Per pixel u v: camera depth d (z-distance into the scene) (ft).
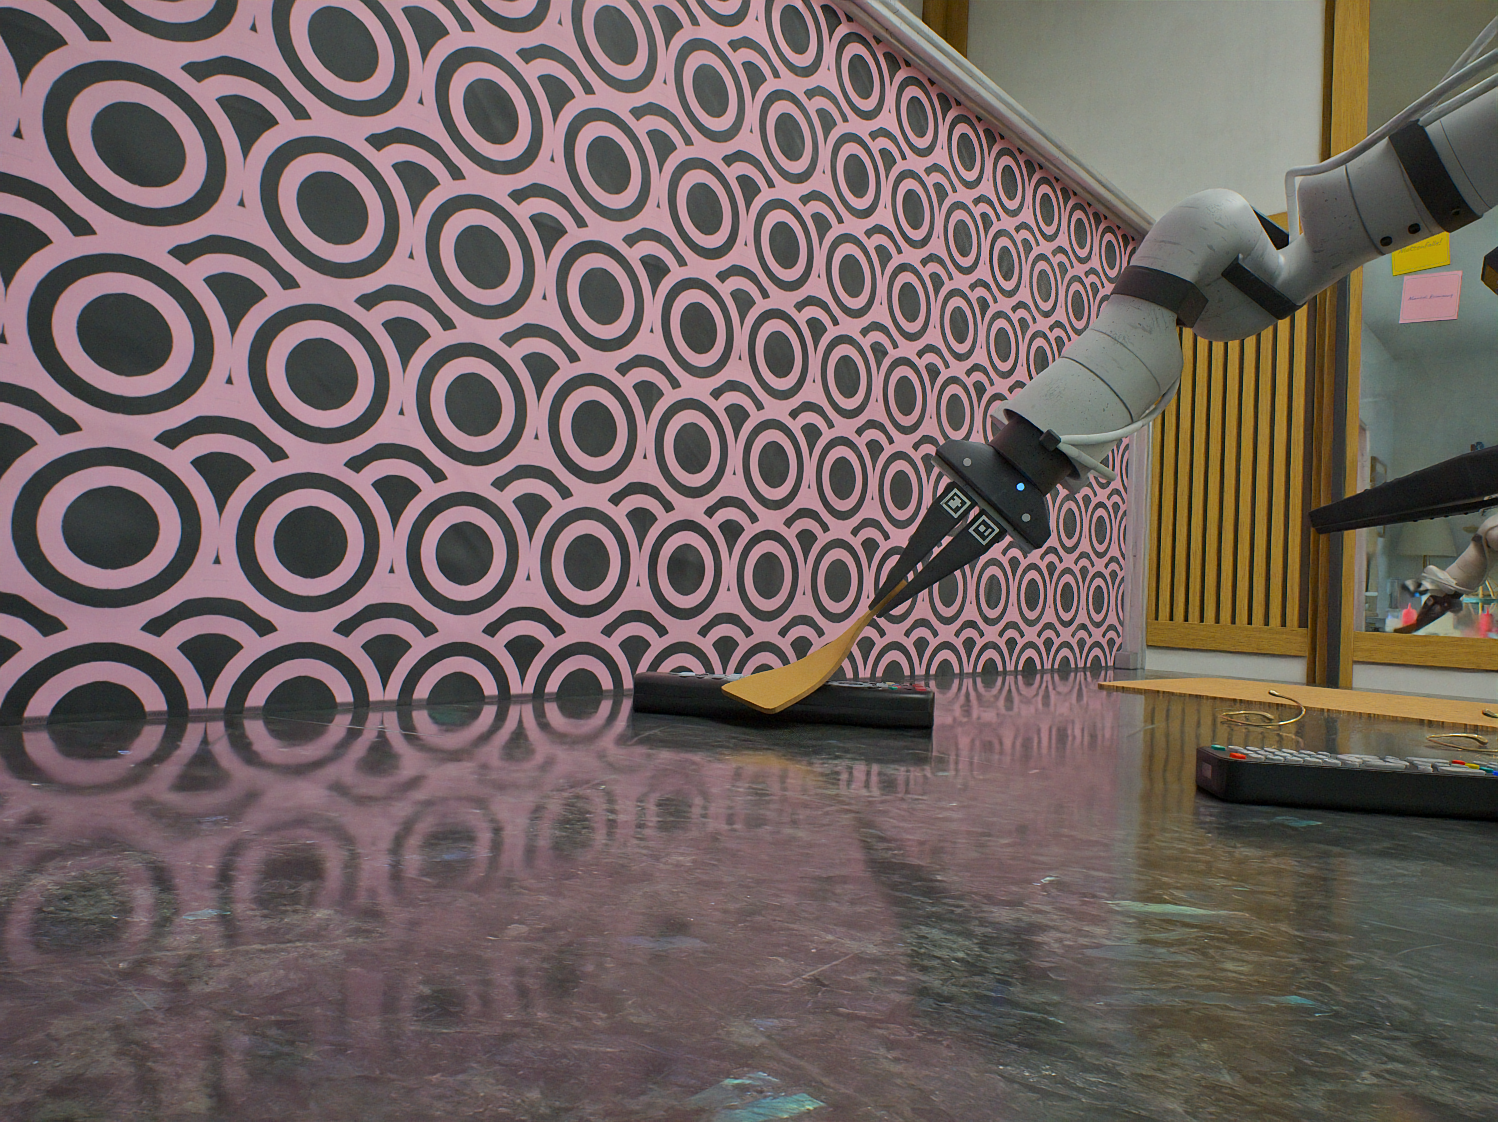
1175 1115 0.555
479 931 0.794
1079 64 6.510
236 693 1.935
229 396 1.919
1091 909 0.933
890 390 3.581
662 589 2.766
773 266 3.098
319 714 1.984
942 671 3.867
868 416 3.483
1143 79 6.205
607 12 2.598
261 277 1.960
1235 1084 0.596
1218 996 0.733
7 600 1.663
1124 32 6.310
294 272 2.008
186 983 0.667
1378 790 1.477
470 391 2.310
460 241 2.286
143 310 1.808
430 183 2.228
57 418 1.712
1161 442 6.003
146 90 1.808
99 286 1.756
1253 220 2.052
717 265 2.913
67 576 1.726
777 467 3.124
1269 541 5.554
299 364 2.017
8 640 1.665
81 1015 0.612
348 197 2.089
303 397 2.024
